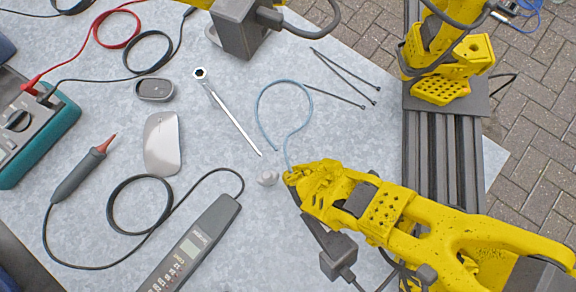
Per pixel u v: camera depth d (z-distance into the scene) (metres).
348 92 0.518
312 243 0.453
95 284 0.444
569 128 1.322
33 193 0.482
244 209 0.469
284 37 0.550
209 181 0.482
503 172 1.276
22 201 0.479
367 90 0.518
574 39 1.439
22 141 0.460
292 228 0.459
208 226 0.438
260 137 0.499
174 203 0.473
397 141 0.492
